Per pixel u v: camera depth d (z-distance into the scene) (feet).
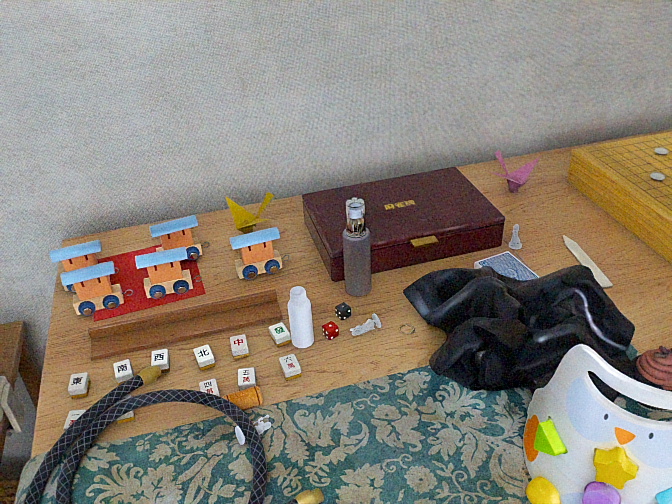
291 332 2.562
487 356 2.303
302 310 2.468
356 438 2.188
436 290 2.663
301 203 3.570
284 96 3.365
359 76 3.423
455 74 3.580
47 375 2.517
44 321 3.701
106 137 3.211
